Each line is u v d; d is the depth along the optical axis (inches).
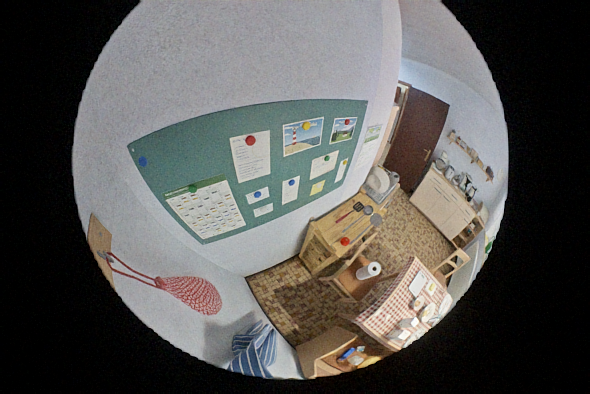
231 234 20.13
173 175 10.28
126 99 4.28
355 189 41.56
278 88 12.07
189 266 13.23
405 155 83.26
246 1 5.27
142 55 3.37
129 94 4.32
